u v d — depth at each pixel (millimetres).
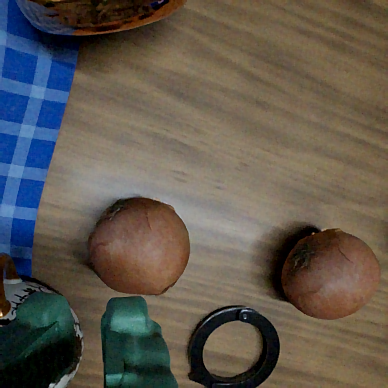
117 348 113
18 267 284
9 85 254
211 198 297
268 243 314
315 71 286
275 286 325
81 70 260
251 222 307
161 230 226
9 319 237
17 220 276
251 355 339
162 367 107
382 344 360
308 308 274
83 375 317
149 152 280
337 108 296
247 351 337
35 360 117
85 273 295
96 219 286
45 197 276
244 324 330
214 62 272
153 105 273
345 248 257
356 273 252
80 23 181
